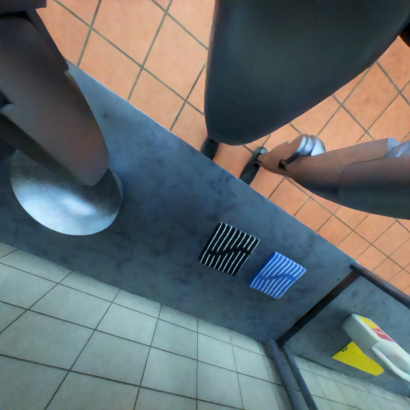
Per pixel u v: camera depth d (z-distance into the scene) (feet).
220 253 1.934
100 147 0.188
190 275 2.053
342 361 3.037
